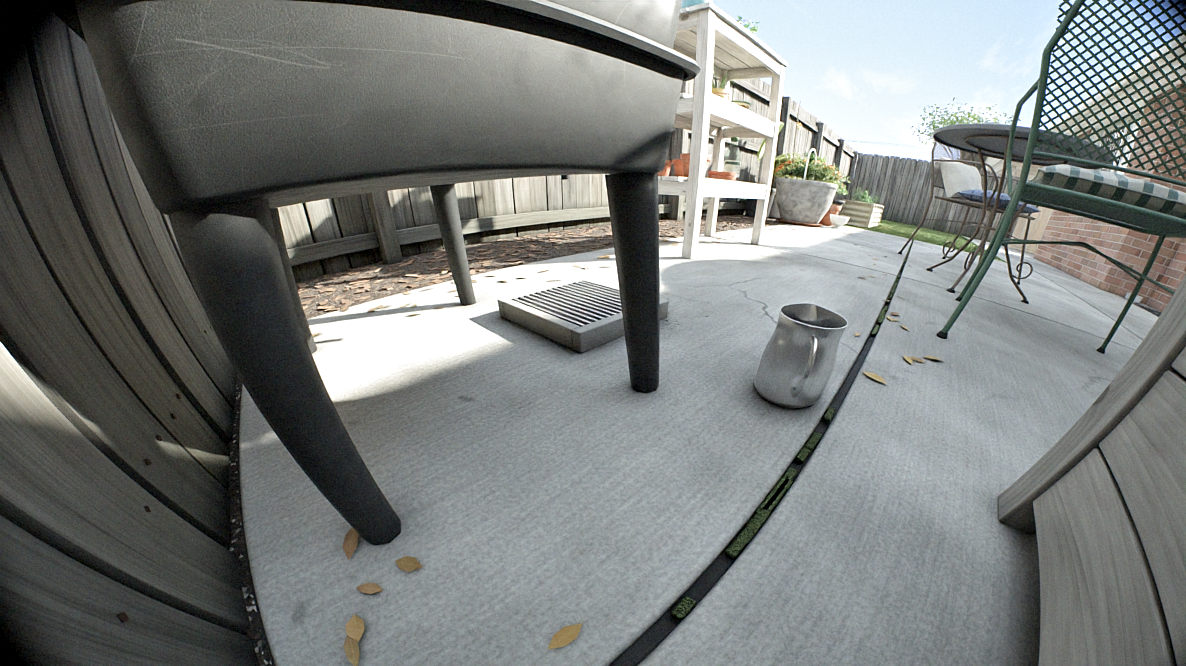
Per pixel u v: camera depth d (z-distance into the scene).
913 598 0.196
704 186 1.084
